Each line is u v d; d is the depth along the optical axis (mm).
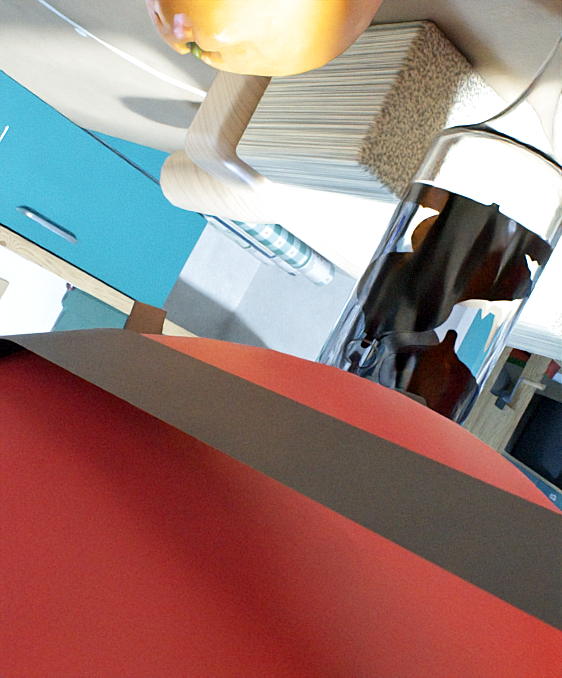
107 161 1919
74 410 61
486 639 50
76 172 1877
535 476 3908
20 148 1775
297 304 2962
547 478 4497
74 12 386
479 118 246
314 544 52
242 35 170
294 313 2956
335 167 236
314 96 251
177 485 54
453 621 50
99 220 1956
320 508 55
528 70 230
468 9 217
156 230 2069
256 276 3122
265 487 55
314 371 72
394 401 73
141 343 66
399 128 231
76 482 54
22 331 2595
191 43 180
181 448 57
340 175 241
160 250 2097
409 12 233
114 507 52
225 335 3113
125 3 341
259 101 275
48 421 60
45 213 1862
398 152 232
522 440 4648
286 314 2976
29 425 60
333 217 285
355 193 250
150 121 513
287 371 70
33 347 61
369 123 228
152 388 55
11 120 1743
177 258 2139
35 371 67
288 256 2624
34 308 2595
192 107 436
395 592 50
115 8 353
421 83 231
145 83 438
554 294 284
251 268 3110
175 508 52
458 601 52
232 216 389
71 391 63
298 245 2621
